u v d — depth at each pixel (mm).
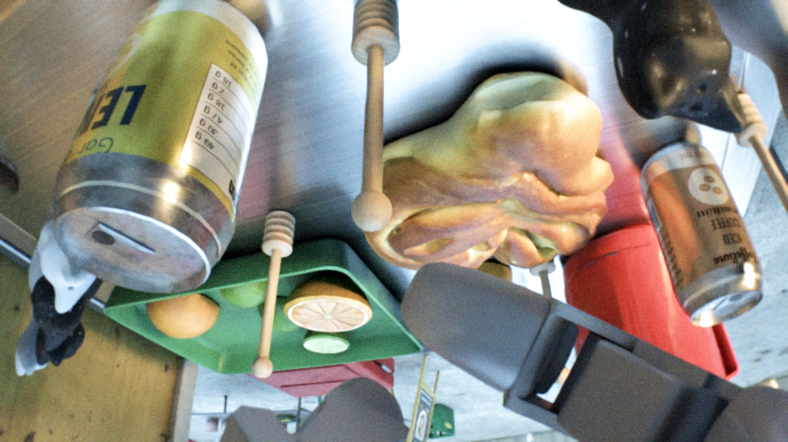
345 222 344
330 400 72
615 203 327
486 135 229
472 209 257
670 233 252
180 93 158
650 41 106
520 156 227
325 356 507
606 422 83
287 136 275
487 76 241
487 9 209
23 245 374
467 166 238
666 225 256
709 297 222
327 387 1903
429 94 251
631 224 349
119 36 215
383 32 191
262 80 208
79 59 224
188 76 163
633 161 291
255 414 57
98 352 567
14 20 200
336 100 254
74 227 145
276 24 215
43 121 258
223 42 182
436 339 109
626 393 83
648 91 103
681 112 116
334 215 337
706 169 252
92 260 163
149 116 148
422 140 257
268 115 262
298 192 316
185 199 145
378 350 489
